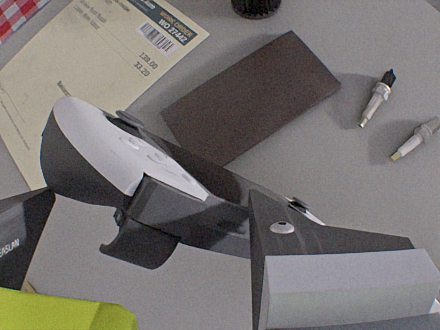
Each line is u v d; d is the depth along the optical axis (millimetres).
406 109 358
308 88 369
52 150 129
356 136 359
